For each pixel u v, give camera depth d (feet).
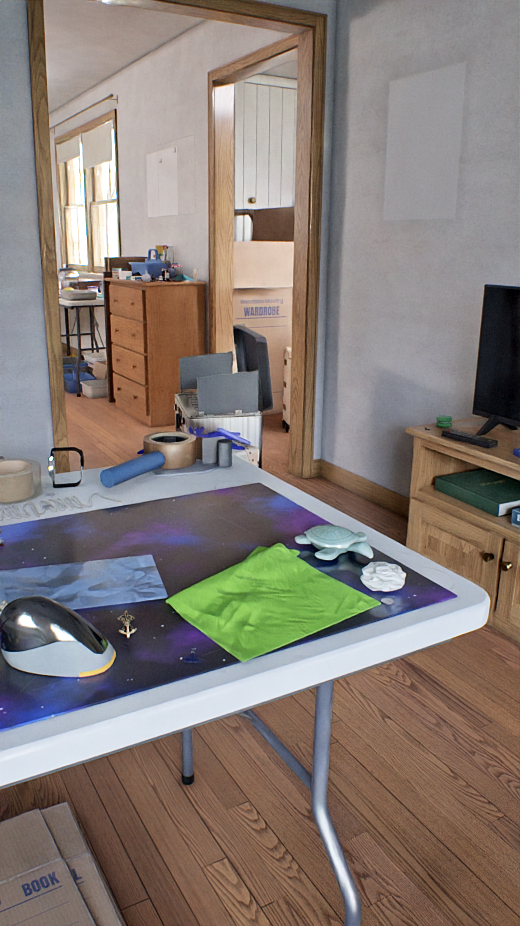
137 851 4.624
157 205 16.824
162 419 15.422
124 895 4.293
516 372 7.449
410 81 9.142
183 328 15.101
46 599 2.331
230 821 4.890
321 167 10.719
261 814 4.955
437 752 5.586
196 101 14.394
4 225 8.838
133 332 15.287
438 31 8.596
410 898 4.290
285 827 4.842
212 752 5.573
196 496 4.008
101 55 16.205
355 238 10.603
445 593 2.919
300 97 10.632
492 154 8.184
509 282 8.253
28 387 9.525
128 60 16.678
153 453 4.344
